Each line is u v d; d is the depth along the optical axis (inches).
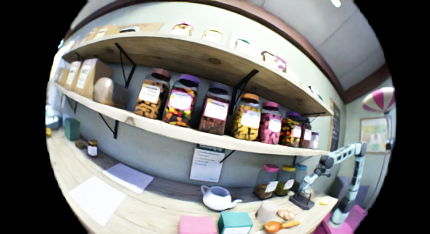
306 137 20.19
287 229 7.76
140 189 11.95
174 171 20.22
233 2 24.84
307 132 20.36
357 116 37.78
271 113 17.53
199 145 21.54
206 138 11.27
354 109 41.64
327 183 39.36
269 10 28.34
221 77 20.84
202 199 15.91
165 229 6.71
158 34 10.40
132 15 17.71
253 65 14.38
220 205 12.99
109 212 3.86
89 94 9.44
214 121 15.09
